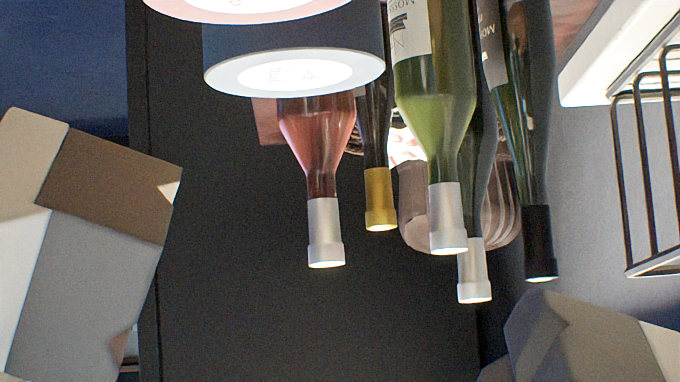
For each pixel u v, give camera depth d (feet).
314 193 3.714
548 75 3.858
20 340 0.284
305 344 8.195
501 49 3.854
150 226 0.281
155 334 8.185
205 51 1.996
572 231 5.534
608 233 4.877
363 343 8.208
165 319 8.195
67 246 0.274
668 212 4.045
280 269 8.278
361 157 8.431
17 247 0.263
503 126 3.894
